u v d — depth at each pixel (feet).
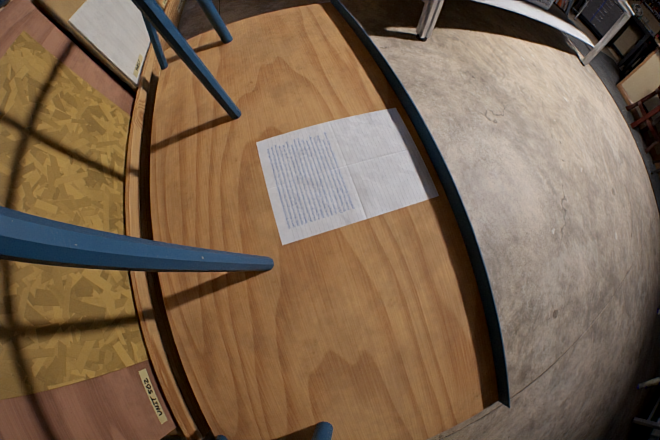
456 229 1.333
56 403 0.406
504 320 1.759
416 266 1.285
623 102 2.882
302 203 1.359
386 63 1.483
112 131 1.481
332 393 1.124
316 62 1.618
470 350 1.168
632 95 2.525
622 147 2.387
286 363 1.163
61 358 0.591
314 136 1.457
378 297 1.248
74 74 0.933
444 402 1.093
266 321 1.215
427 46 2.498
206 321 1.204
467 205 2.000
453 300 1.240
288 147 1.439
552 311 1.753
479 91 2.336
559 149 2.204
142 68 1.951
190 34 2.613
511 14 3.116
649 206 2.099
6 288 0.375
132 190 1.528
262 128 1.473
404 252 1.302
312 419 1.082
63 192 0.927
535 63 2.638
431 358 1.165
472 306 1.230
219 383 1.120
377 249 1.306
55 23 0.615
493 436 1.451
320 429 0.996
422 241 1.316
